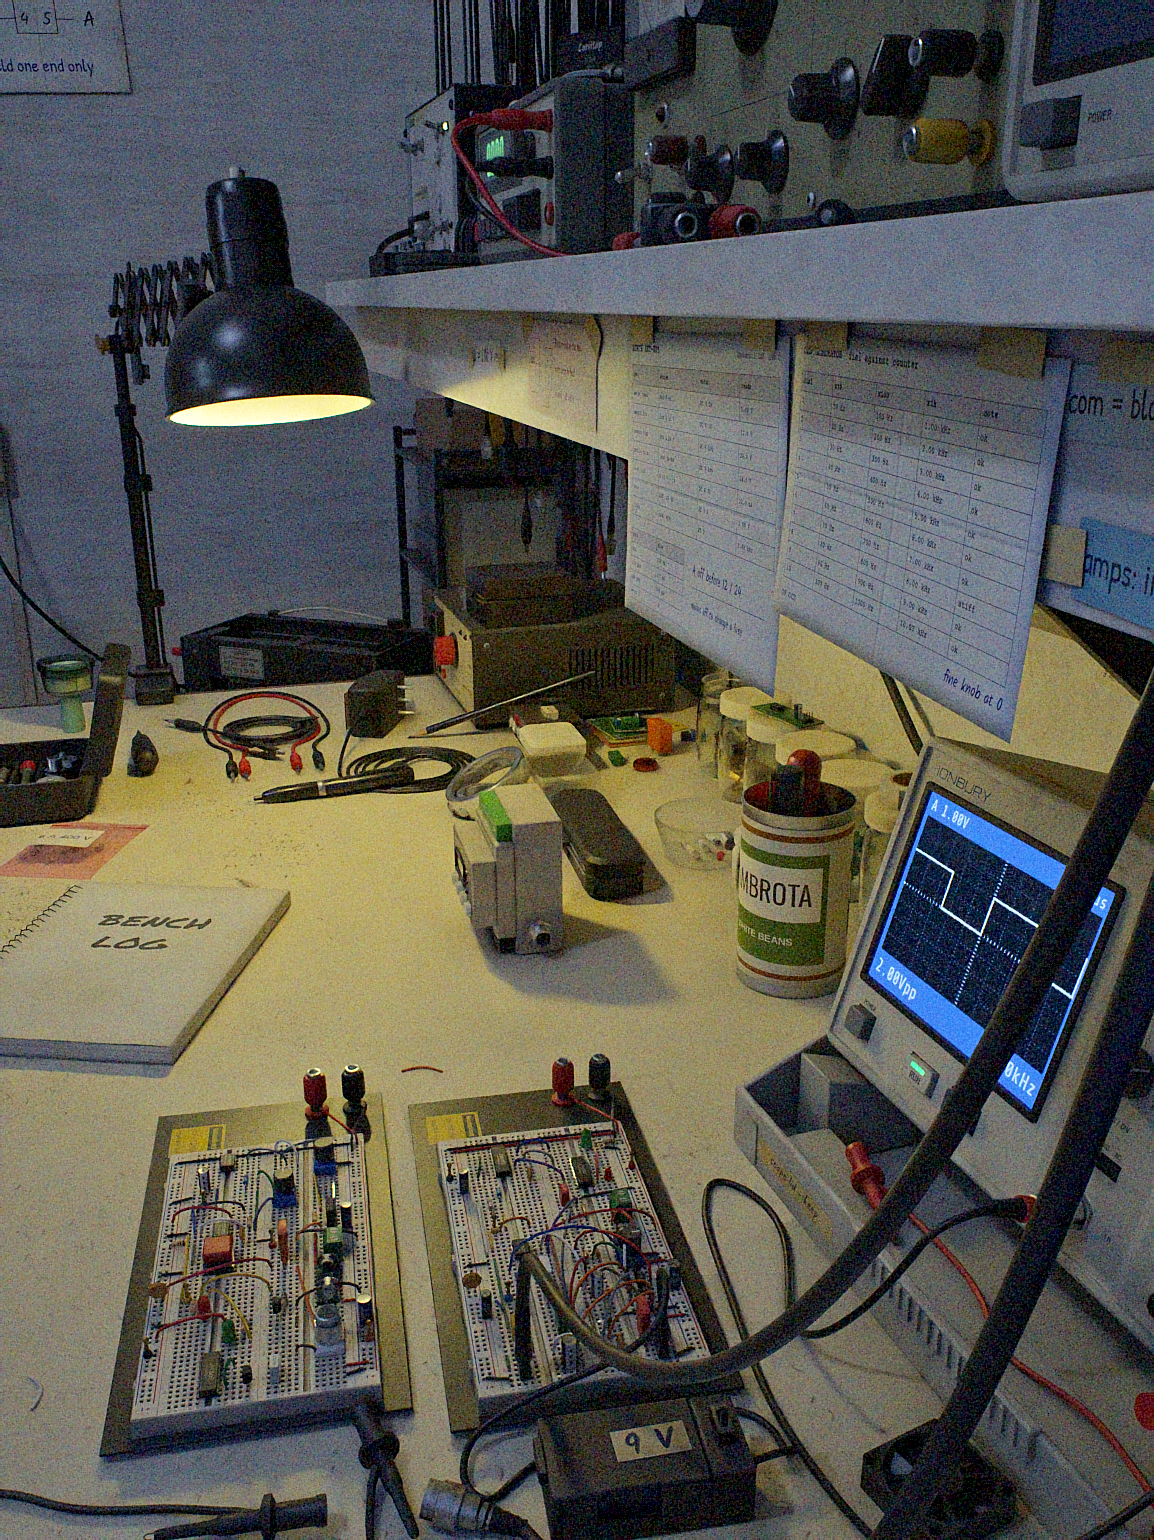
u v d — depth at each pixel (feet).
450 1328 1.791
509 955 2.841
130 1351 1.755
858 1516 1.517
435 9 4.535
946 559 1.013
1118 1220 1.593
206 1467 1.598
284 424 6.554
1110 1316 1.810
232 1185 2.037
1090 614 0.870
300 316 2.907
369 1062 2.445
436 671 4.892
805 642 4.021
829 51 1.517
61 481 6.358
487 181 2.817
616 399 1.770
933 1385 1.700
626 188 2.287
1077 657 2.775
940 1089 1.906
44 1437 1.641
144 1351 1.705
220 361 2.856
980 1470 1.571
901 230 0.890
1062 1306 1.828
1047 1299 1.841
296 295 2.951
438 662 4.480
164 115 6.005
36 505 6.361
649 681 4.420
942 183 1.327
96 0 5.793
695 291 1.249
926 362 1.022
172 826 3.545
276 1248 1.902
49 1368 1.747
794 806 2.562
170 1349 1.720
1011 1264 0.601
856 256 0.952
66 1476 1.587
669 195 1.886
